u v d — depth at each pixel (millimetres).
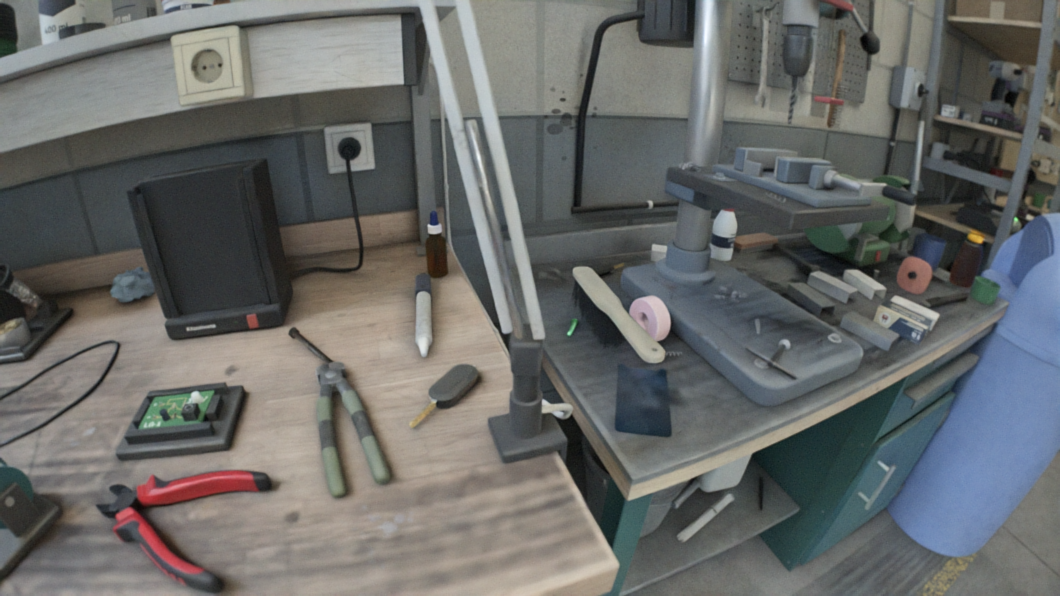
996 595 742
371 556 269
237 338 519
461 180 834
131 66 397
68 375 421
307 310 589
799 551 975
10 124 359
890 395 734
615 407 529
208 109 639
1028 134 820
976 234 773
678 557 900
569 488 327
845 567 980
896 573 918
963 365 776
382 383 447
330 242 786
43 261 621
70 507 260
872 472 817
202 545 258
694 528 943
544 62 783
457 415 405
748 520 969
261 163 506
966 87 1214
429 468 346
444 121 779
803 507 972
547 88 806
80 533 241
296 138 711
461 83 757
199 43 384
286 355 489
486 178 264
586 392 557
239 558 254
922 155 1200
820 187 486
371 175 779
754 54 881
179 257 481
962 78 1185
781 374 517
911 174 1255
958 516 875
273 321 539
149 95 419
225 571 243
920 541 977
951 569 870
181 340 510
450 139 795
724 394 541
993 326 798
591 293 671
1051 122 1571
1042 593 678
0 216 555
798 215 434
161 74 415
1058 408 644
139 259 677
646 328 658
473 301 613
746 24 843
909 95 1022
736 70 886
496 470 345
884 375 554
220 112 648
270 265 519
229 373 451
